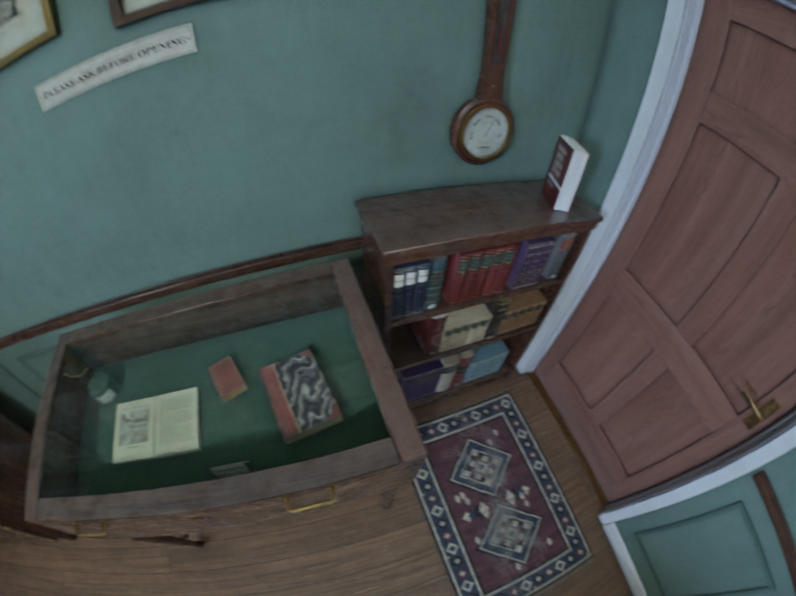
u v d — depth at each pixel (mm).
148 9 387
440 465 1476
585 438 1425
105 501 482
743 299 588
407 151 887
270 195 864
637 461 1092
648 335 988
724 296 649
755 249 512
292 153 792
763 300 518
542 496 1335
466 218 879
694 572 630
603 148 906
